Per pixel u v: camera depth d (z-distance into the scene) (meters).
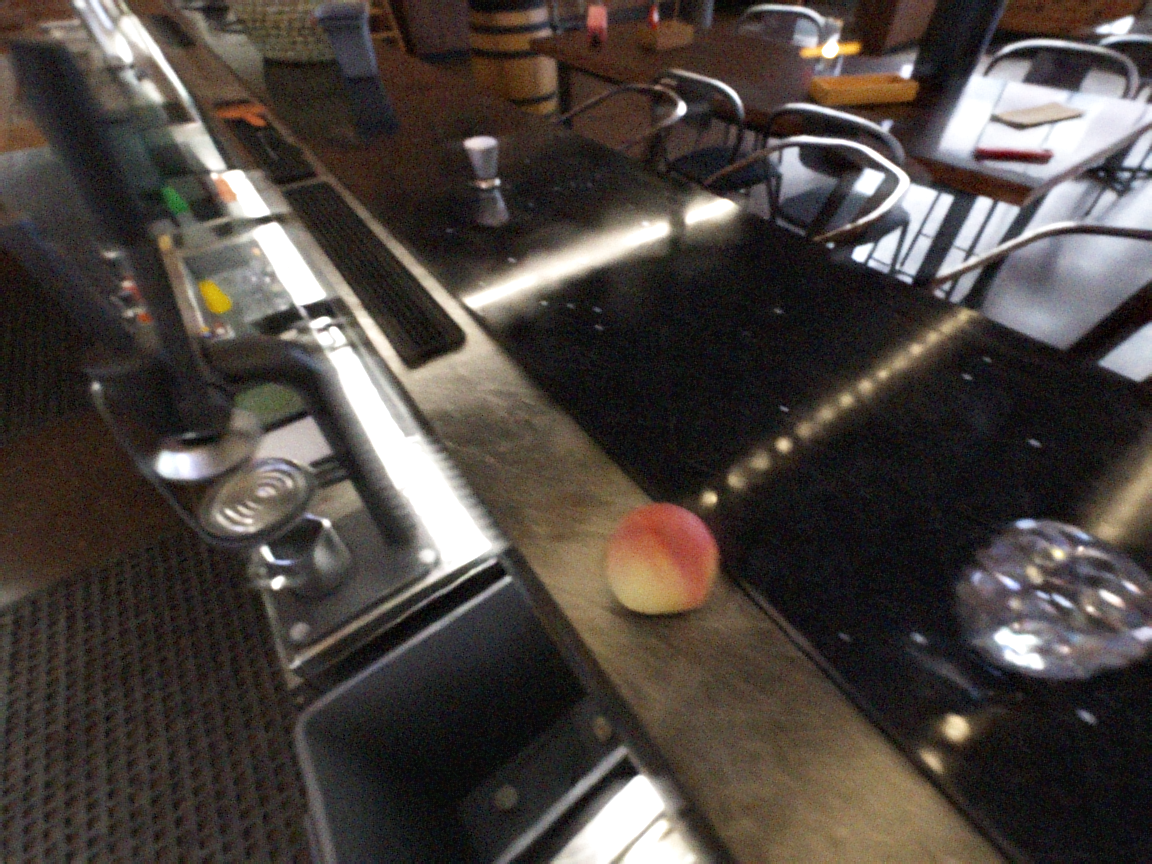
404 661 0.698
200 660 1.387
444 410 0.551
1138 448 0.479
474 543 0.780
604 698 0.341
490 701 0.956
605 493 0.472
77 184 0.313
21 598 1.529
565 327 0.627
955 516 0.432
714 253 0.747
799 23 7.265
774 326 0.621
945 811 0.308
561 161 1.008
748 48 2.349
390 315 0.669
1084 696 0.338
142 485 1.811
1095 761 0.314
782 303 0.655
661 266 0.724
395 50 1.708
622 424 0.513
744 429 0.505
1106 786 0.305
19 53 0.274
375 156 1.043
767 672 0.362
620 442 0.496
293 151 1.093
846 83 1.803
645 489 0.472
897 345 0.591
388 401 0.892
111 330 0.416
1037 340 0.592
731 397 0.537
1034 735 0.323
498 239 0.788
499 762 1.190
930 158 1.395
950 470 0.465
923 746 0.319
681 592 0.349
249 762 1.223
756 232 0.789
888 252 2.846
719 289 0.680
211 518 0.578
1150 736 0.323
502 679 0.933
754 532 0.425
